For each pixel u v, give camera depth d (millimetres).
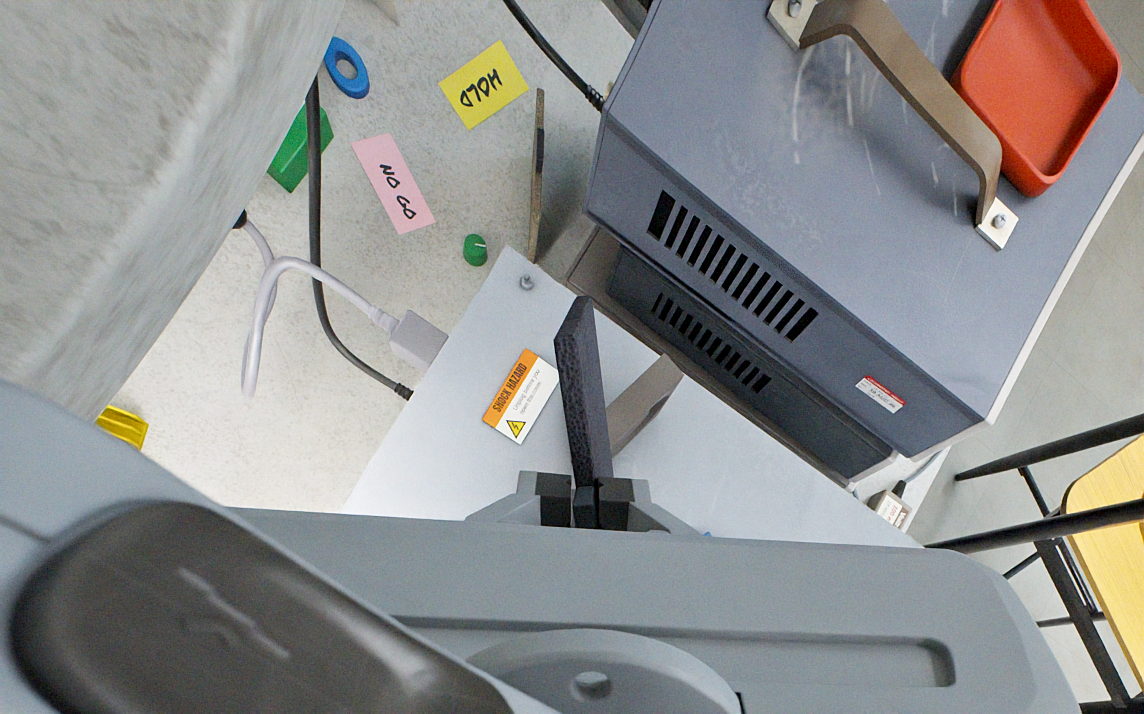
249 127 200
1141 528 958
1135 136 494
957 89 445
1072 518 990
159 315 200
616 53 676
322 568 137
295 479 606
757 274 453
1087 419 1867
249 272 596
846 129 439
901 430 525
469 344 405
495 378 409
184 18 188
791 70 428
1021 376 1809
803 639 142
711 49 415
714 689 114
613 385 428
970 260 465
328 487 613
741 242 435
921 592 157
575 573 146
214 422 589
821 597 151
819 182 435
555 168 662
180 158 187
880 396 501
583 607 138
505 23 650
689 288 499
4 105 180
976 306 467
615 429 367
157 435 579
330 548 142
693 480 442
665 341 590
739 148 421
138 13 186
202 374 587
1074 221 485
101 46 184
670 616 139
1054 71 472
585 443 194
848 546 170
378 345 622
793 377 540
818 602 149
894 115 448
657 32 406
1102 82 475
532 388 414
